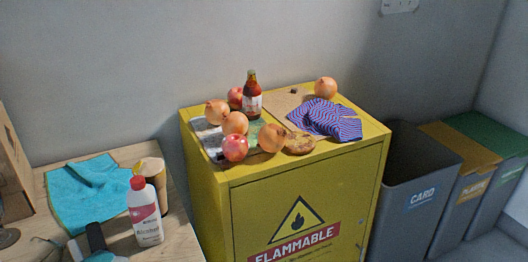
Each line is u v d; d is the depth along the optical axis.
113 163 1.193
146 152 1.251
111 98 1.185
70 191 1.078
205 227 1.353
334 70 1.553
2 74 1.017
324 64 1.512
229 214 1.041
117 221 0.983
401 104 1.865
